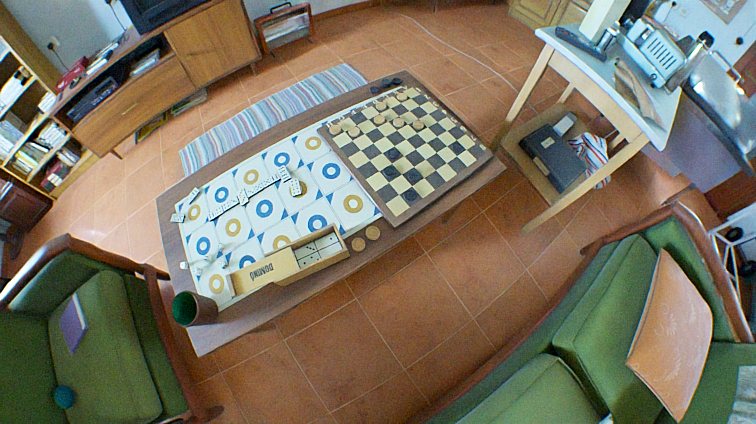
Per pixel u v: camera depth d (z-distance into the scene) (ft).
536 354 1.942
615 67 1.560
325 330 2.909
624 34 1.507
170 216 1.931
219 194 2.029
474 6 6.833
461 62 5.172
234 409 2.370
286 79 4.816
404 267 3.269
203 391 2.424
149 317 2.176
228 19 3.396
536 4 5.660
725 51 1.967
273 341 2.813
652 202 3.753
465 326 2.935
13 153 2.020
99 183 3.759
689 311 1.189
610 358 1.455
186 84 3.849
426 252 3.355
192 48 3.390
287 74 4.892
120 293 1.863
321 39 5.509
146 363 1.723
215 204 1.988
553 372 1.501
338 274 1.780
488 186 3.790
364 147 2.182
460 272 3.237
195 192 2.008
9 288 0.928
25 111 2.143
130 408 1.204
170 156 4.009
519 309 3.003
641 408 1.174
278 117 4.313
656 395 1.107
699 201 3.823
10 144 1.928
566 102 4.836
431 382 2.640
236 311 1.631
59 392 0.896
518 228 3.501
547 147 2.957
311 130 2.321
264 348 2.766
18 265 2.670
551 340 1.986
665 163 3.203
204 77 4.003
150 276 2.544
